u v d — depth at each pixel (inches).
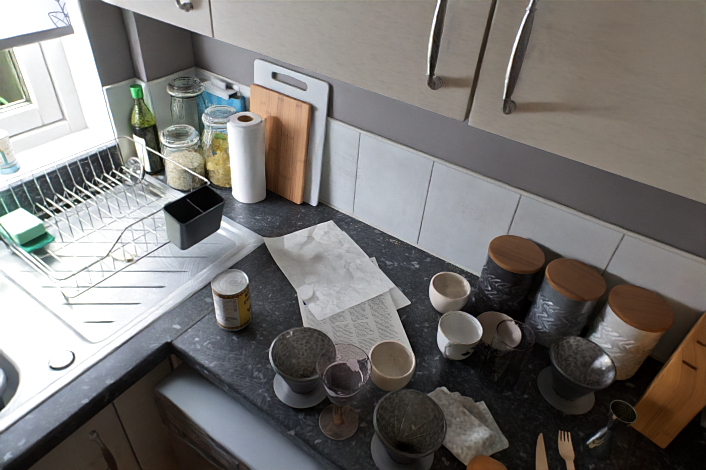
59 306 41.27
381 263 47.79
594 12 20.84
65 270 44.46
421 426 32.22
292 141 51.12
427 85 27.02
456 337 40.42
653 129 21.75
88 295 42.44
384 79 28.41
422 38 25.84
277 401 35.36
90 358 36.89
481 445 32.55
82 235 48.48
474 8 23.57
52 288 42.78
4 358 37.30
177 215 45.54
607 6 20.47
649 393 33.56
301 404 34.92
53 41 49.71
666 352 40.16
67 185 51.17
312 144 50.70
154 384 40.68
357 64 28.96
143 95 52.00
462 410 34.48
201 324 40.37
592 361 36.61
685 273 36.15
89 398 34.52
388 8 26.10
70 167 50.65
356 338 40.29
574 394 35.38
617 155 23.15
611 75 21.64
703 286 35.87
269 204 54.11
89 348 37.91
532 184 39.95
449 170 43.49
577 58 22.09
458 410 34.53
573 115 23.40
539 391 37.58
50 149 52.26
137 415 40.47
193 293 42.93
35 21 43.81
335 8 27.95
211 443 36.32
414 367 35.21
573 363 37.32
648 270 37.64
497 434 34.21
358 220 52.97
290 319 41.45
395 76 27.89
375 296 44.15
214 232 47.75
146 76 51.97
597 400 37.32
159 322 40.22
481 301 42.89
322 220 52.52
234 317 39.07
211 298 42.68
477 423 33.69
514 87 23.11
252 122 48.92
